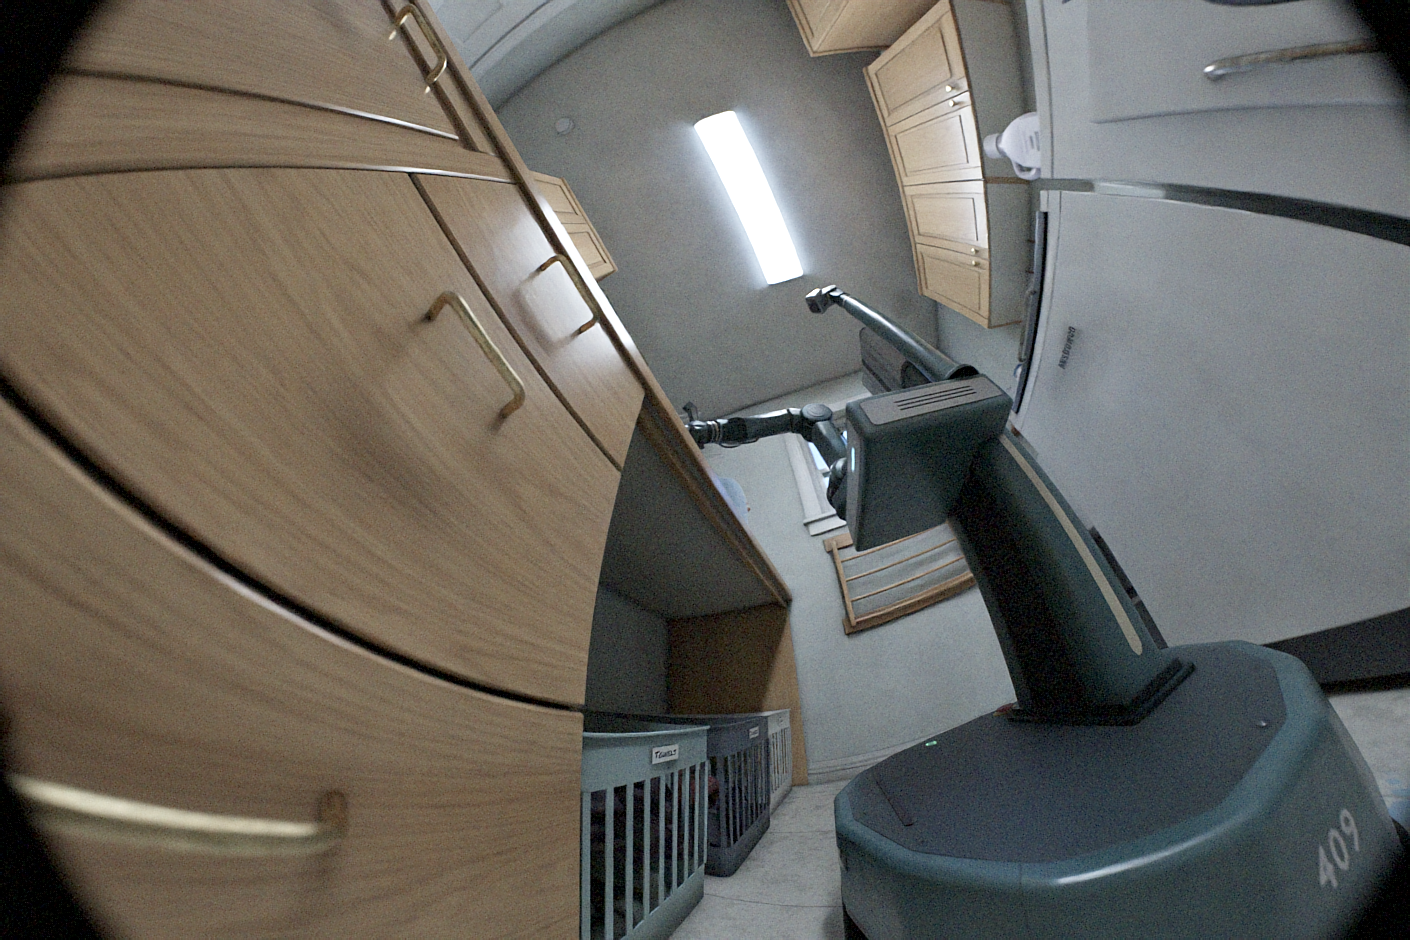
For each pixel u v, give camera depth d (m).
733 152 1.007
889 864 0.061
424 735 0.056
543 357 0.262
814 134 0.923
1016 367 1.005
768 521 1.615
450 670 0.091
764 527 1.599
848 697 0.859
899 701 0.755
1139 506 0.203
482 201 0.163
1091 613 0.123
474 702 0.093
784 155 1.048
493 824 0.051
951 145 0.490
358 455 0.076
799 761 0.723
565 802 0.096
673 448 0.601
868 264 1.551
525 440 0.219
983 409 0.278
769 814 0.395
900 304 1.741
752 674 1.067
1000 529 0.290
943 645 0.818
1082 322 0.260
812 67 0.582
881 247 1.446
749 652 1.145
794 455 1.840
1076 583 0.150
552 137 0.801
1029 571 0.224
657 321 1.853
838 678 0.933
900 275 1.576
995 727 0.202
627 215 1.295
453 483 0.140
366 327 0.078
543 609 0.181
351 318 0.067
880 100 0.574
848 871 0.083
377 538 0.079
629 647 1.052
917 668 0.812
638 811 0.197
